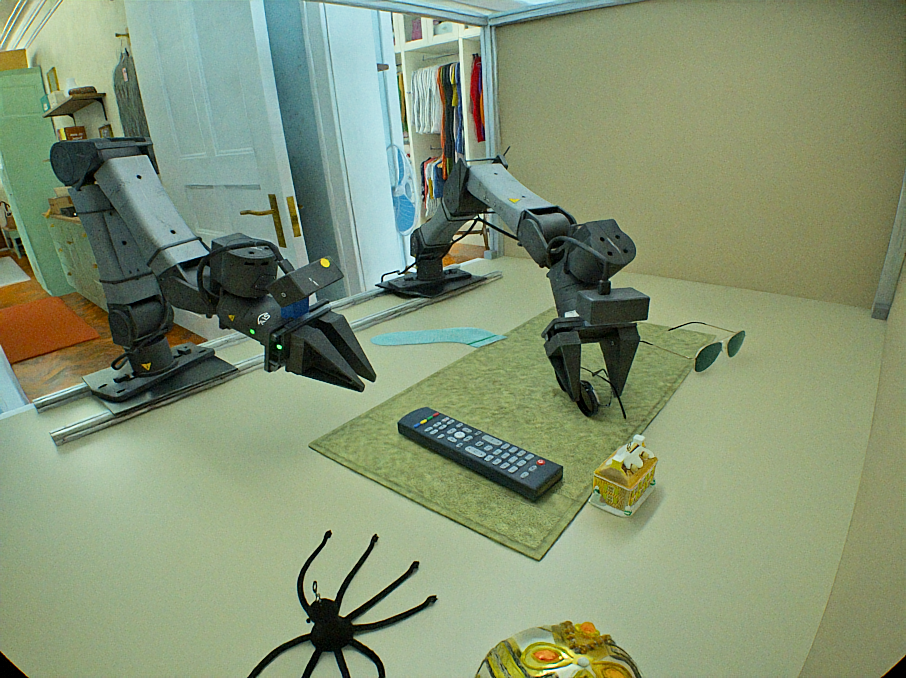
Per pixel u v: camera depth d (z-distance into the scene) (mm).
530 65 1206
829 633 277
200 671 327
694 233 1115
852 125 833
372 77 1440
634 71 1054
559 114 1211
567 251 616
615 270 588
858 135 833
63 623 358
